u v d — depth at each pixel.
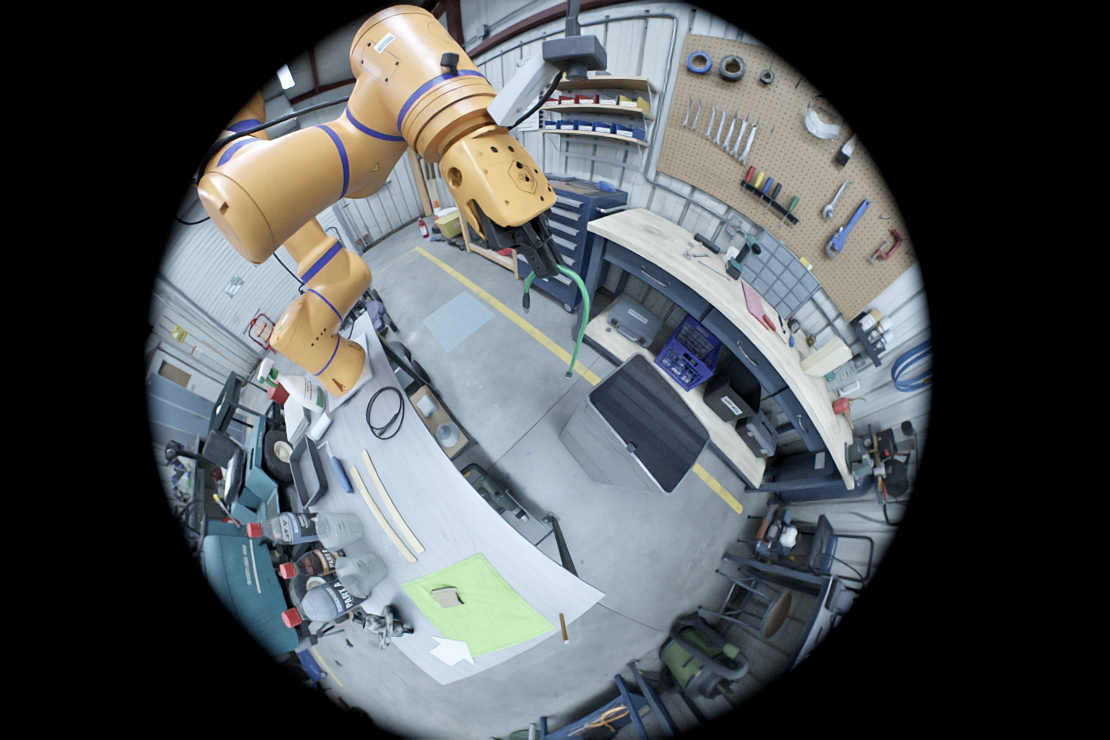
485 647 0.149
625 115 0.463
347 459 0.362
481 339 1.514
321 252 0.254
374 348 0.532
